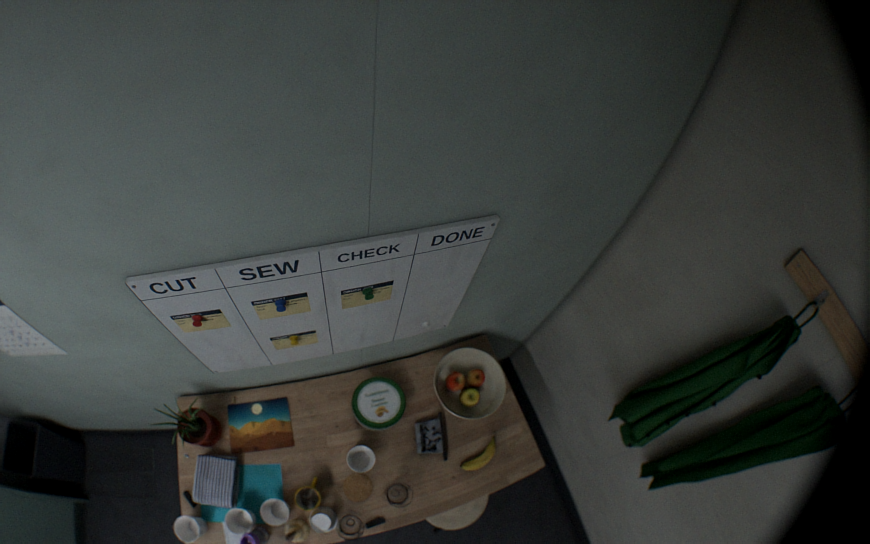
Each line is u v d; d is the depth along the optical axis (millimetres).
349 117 421
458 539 1129
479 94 437
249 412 1001
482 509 943
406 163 504
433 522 923
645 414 683
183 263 539
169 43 286
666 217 739
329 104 400
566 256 942
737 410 439
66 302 527
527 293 1069
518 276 933
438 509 774
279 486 826
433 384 1096
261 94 365
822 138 213
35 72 238
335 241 598
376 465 890
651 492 681
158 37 276
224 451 893
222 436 931
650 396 684
